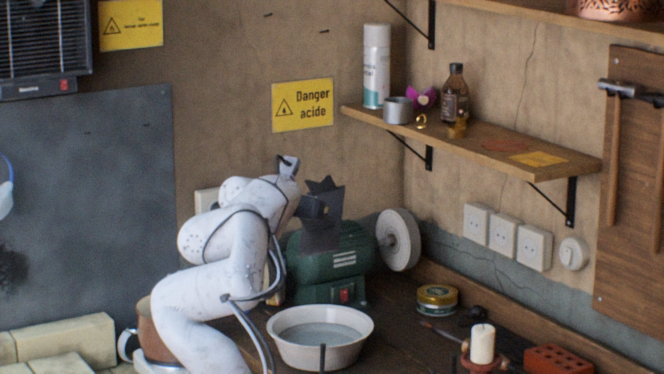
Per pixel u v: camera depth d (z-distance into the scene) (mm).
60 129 2451
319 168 2826
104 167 2527
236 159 2699
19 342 2440
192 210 2671
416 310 2753
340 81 2795
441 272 2839
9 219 2439
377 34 2707
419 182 2910
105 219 2559
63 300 2552
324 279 2692
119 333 2647
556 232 2479
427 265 2889
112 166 2537
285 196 2021
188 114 2605
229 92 2646
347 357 2422
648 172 2187
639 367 2273
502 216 2603
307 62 2734
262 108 2701
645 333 2255
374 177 2919
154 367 2460
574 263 2400
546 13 2076
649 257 2217
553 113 2430
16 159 2415
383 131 2898
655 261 2204
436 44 2759
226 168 2691
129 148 2547
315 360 2401
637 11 1960
